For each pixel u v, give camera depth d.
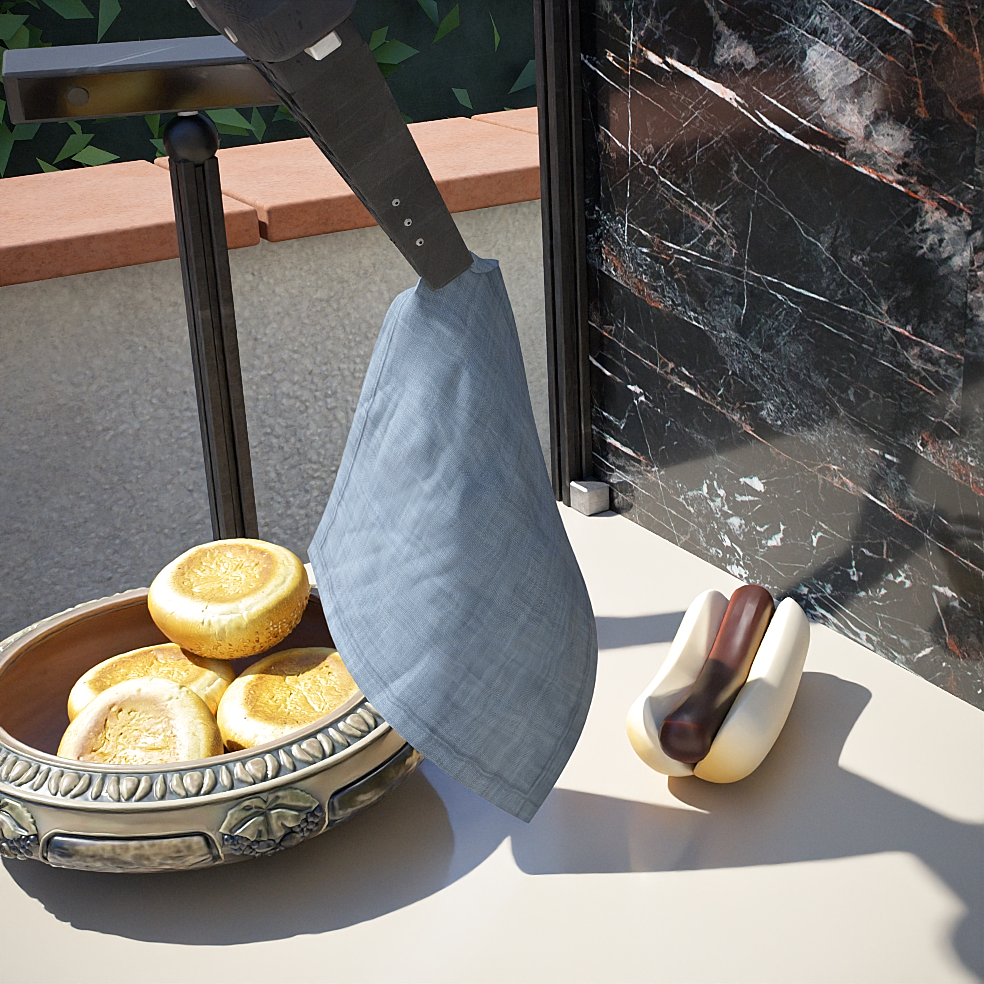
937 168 0.734
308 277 1.260
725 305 0.891
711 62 0.855
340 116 0.565
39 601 1.232
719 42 0.846
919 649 0.816
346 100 0.563
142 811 0.640
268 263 1.240
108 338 1.197
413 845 0.705
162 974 0.632
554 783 0.694
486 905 0.663
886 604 0.831
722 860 0.684
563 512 1.043
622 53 0.922
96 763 0.659
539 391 1.393
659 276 0.939
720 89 0.854
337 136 0.570
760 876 0.672
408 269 1.300
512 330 0.667
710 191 0.880
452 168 1.295
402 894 0.672
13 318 1.159
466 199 1.271
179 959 0.640
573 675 0.688
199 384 0.879
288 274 1.251
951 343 0.750
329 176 1.288
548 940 0.640
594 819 0.717
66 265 1.135
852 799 0.721
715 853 0.688
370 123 0.573
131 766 0.655
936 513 0.784
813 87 0.792
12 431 1.183
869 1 0.747
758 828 0.704
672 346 0.943
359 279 1.281
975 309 0.733
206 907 0.670
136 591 0.810
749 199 0.853
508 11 2.224
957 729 0.772
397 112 0.576
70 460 1.211
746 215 0.858
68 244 1.132
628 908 0.656
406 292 0.643
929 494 0.785
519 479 0.654
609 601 0.919
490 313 0.645
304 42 0.515
